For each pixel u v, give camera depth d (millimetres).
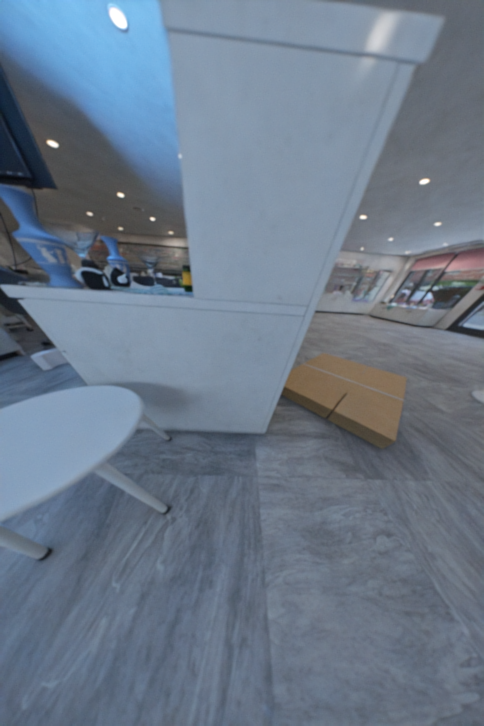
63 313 359
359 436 770
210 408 609
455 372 1557
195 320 369
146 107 1188
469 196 1920
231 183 228
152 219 3333
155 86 1056
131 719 247
